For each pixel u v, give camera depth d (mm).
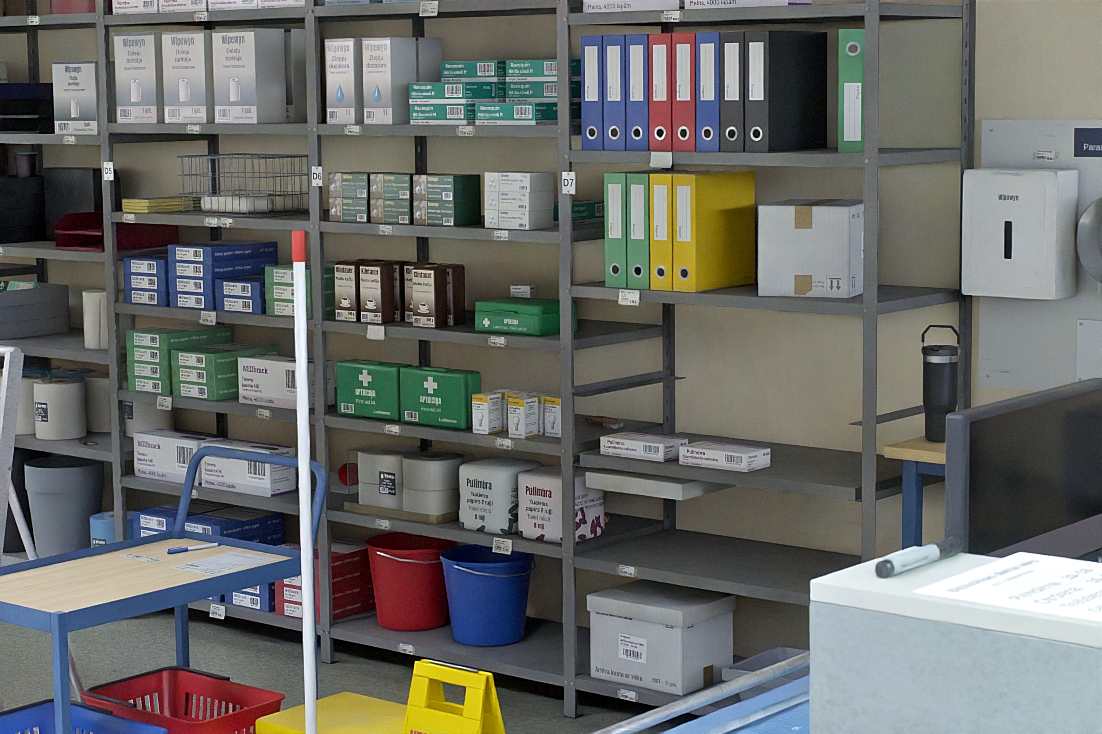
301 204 7617
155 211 7441
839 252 5803
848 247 5793
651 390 6737
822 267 5825
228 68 7091
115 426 7597
